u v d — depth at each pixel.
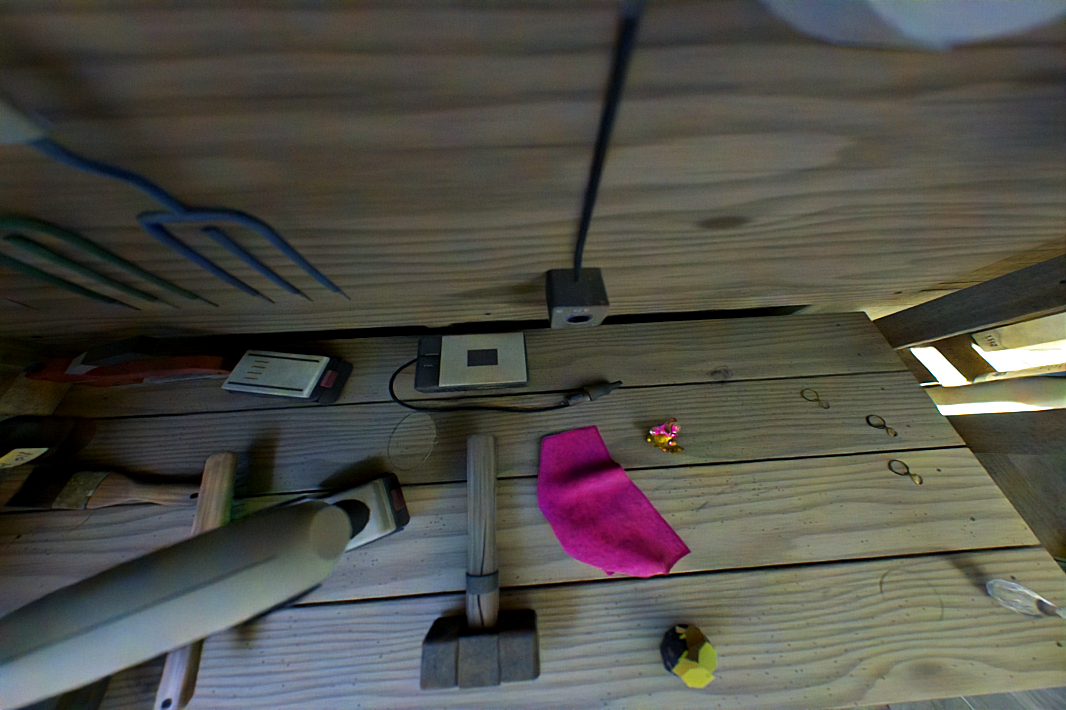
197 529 0.324
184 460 0.390
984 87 0.157
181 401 0.429
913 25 0.080
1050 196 0.244
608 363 0.459
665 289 0.364
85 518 0.358
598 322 0.322
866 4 0.077
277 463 0.388
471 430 0.409
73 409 0.423
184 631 0.149
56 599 0.159
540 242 0.260
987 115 0.172
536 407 0.425
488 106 0.151
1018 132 0.184
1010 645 0.306
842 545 0.347
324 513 0.191
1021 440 0.402
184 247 0.213
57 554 0.341
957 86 0.156
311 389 0.379
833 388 0.440
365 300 0.343
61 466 0.386
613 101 0.146
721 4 0.120
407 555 0.341
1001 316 0.409
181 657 0.274
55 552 0.342
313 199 0.200
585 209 0.218
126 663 0.149
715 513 0.362
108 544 0.346
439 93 0.144
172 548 0.173
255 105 0.144
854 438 0.405
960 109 0.168
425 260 0.275
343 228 0.228
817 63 0.142
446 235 0.243
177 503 0.355
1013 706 0.672
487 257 0.276
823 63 0.142
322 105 0.146
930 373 0.594
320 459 0.391
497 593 0.307
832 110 0.164
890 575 0.333
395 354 0.466
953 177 0.217
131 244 0.230
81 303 0.310
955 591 0.327
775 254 0.303
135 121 0.147
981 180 0.222
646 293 0.371
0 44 0.118
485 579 0.304
